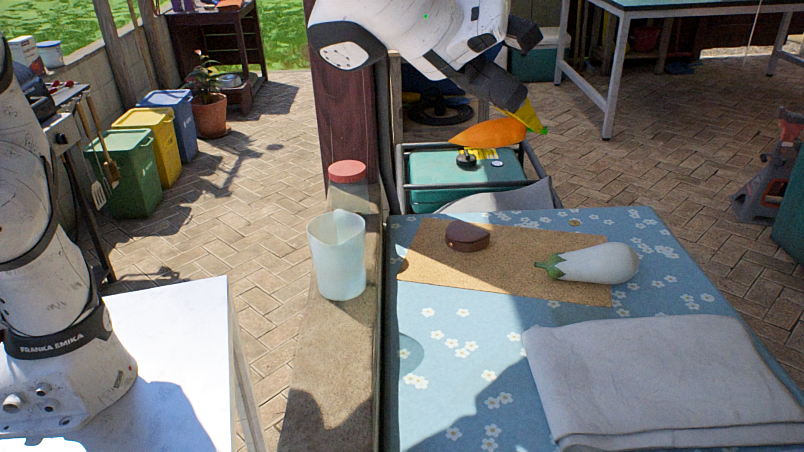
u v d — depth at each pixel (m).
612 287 1.026
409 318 0.973
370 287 0.921
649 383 0.808
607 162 3.515
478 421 0.781
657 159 3.527
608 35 4.875
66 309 0.734
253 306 2.419
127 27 3.910
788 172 2.772
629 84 4.828
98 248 2.505
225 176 3.546
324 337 0.823
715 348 0.853
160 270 2.676
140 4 3.931
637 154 3.601
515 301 1.002
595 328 0.881
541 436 0.756
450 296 1.021
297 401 0.722
